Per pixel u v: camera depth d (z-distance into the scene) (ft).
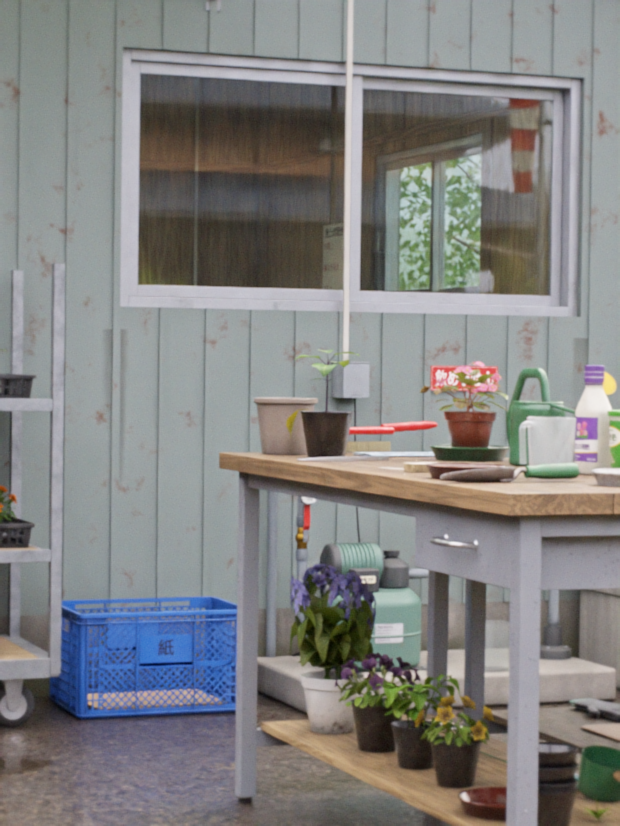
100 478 21.541
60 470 19.442
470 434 15.557
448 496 12.432
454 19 22.772
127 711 20.167
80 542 21.486
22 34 21.111
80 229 21.396
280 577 22.251
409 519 22.749
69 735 19.198
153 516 21.748
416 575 21.740
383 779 14.202
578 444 13.849
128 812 15.961
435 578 16.870
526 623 11.858
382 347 22.559
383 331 22.558
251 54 21.980
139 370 21.653
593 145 23.372
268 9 22.032
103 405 21.531
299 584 15.862
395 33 22.537
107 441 21.556
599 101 23.409
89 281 21.444
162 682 20.282
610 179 23.483
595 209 23.403
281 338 22.182
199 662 20.406
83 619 19.997
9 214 21.139
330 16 22.274
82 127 21.375
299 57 22.141
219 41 21.855
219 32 21.852
